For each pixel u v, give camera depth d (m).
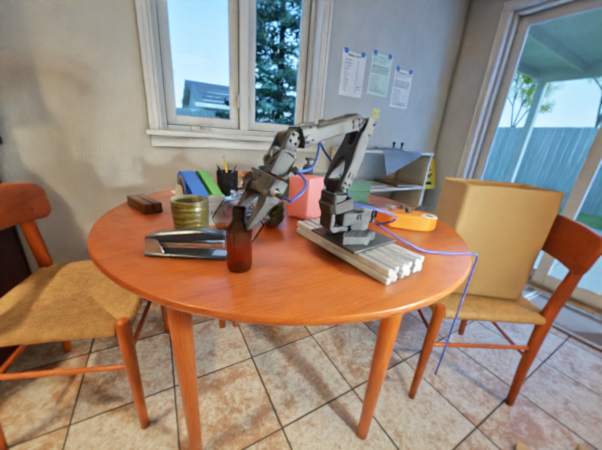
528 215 0.842
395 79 1.959
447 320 1.475
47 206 0.934
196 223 0.530
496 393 1.046
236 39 1.446
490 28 1.977
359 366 1.132
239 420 0.883
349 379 1.066
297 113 1.779
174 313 0.562
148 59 1.192
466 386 1.069
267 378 1.045
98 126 1.191
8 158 1.078
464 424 0.919
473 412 0.964
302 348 1.208
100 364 1.050
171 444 0.800
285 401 0.959
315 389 1.014
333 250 0.532
